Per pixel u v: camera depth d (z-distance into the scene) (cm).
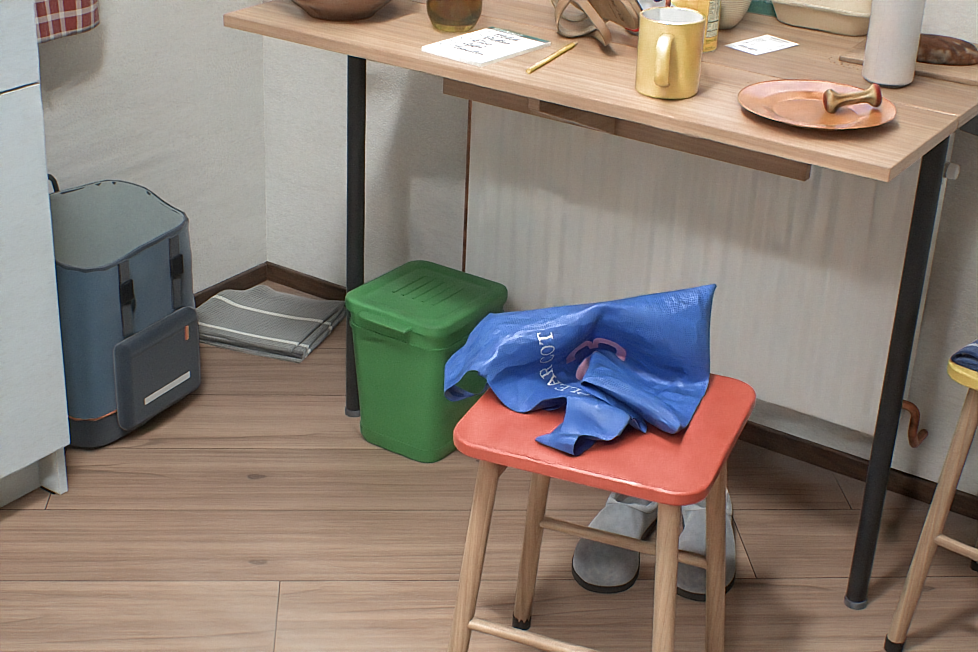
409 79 282.1
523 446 171.0
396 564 227.6
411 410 250.6
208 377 279.0
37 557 225.0
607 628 215.5
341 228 304.4
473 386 256.3
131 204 267.1
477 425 174.9
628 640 213.2
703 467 168.5
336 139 297.2
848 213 229.3
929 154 192.7
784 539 238.3
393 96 285.6
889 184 223.5
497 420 176.2
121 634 209.3
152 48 274.9
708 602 199.5
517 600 212.2
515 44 206.5
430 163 286.0
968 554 201.9
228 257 308.7
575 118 207.8
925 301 239.1
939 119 185.5
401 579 224.2
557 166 255.7
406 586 222.6
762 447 264.2
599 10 214.5
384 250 299.9
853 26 218.6
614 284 257.1
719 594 198.3
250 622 213.2
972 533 242.0
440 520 239.1
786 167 206.2
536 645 180.6
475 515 177.7
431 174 286.7
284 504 241.3
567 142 253.5
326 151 299.7
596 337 184.4
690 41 185.6
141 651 206.2
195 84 286.8
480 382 257.9
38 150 214.6
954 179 222.0
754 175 235.8
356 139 246.2
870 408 237.6
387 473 251.2
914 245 198.0
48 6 241.7
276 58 298.9
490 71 196.9
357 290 251.3
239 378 279.2
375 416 256.1
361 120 245.2
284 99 301.3
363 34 210.7
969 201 229.6
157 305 255.9
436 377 245.9
